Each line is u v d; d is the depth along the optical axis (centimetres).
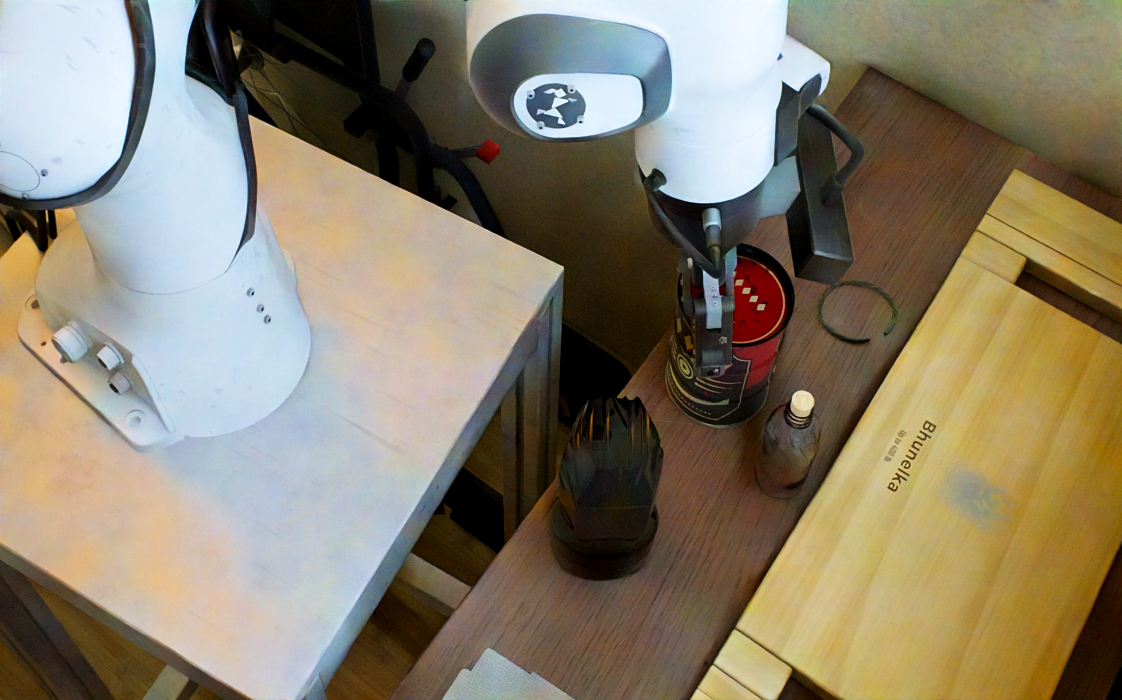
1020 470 94.1
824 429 97.5
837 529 91.3
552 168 166.1
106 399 92.7
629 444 79.6
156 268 79.4
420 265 100.7
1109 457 94.9
